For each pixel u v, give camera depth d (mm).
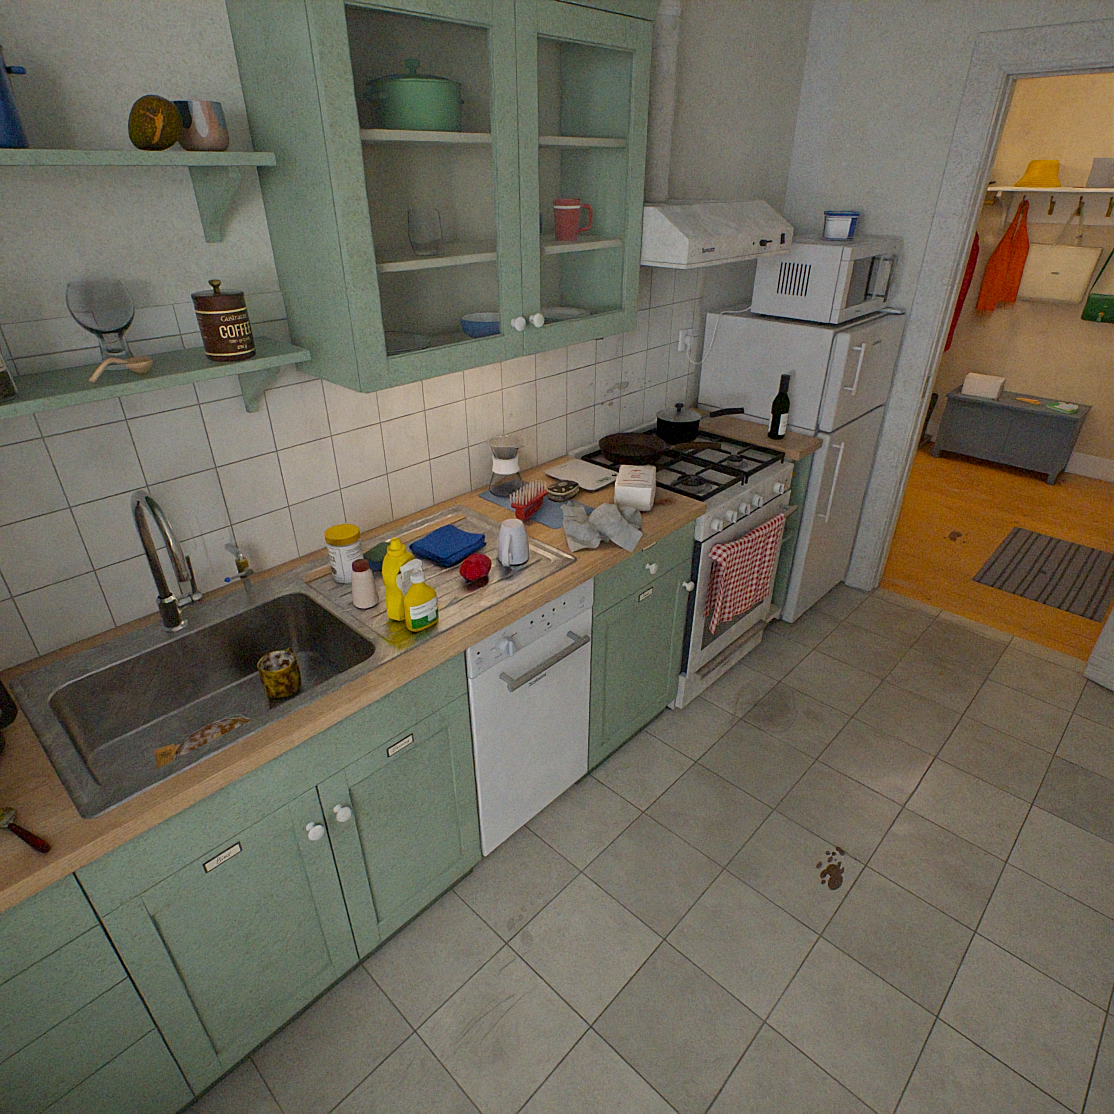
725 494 2307
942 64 2468
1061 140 4144
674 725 2577
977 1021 1683
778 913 1927
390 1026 1675
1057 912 1929
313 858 1473
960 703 2681
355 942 1680
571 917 1918
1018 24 2294
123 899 1176
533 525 2015
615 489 2061
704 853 2096
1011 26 2307
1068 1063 1604
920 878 2022
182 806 1163
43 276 1270
